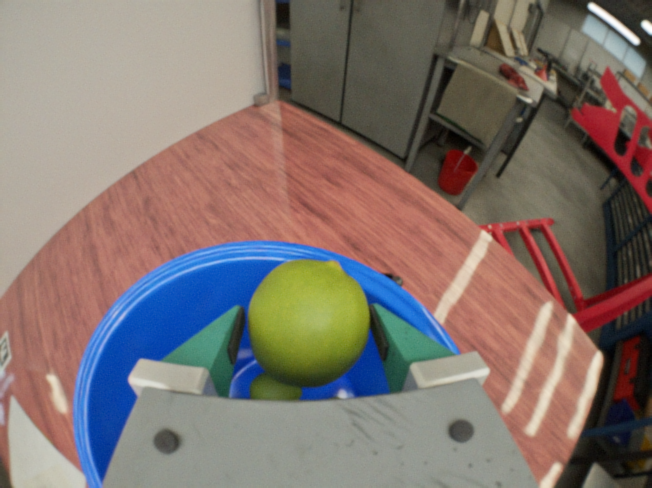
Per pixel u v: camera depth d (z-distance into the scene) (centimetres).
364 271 16.2
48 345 32.0
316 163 61.0
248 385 34.6
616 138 218.2
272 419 5.0
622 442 39.3
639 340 66.5
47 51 18.9
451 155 157.6
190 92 58.2
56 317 35.8
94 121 41.6
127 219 50.5
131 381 6.1
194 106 62.4
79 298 39.1
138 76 43.4
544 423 29.6
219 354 8.8
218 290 19.0
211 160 61.1
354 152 64.1
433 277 46.2
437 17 86.3
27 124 25.3
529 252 131.1
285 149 63.7
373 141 188.8
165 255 46.1
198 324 21.3
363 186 57.5
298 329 10.3
